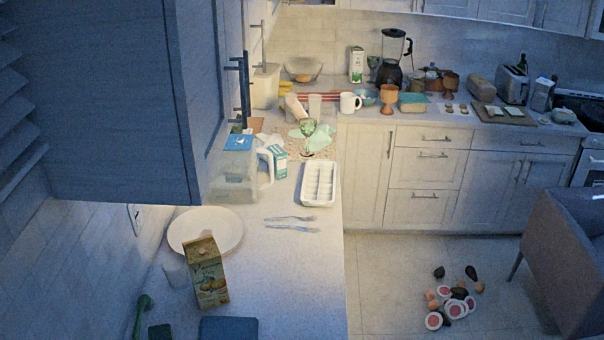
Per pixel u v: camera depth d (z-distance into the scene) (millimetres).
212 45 799
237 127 1893
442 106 2331
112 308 1001
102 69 598
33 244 673
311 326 1122
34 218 679
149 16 552
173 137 666
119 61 591
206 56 761
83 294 856
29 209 663
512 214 2562
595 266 1518
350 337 2101
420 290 2365
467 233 2754
